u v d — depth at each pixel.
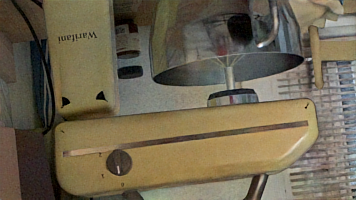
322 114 2.288
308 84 2.280
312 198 2.278
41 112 1.832
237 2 0.949
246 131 0.978
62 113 1.022
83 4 1.008
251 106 0.984
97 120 0.999
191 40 0.955
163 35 0.985
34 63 1.848
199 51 0.950
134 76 1.392
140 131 0.989
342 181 2.275
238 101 1.005
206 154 0.982
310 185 2.277
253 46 0.943
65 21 1.009
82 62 1.006
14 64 1.462
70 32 1.008
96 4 1.010
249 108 0.983
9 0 1.200
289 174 2.312
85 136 0.995
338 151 2.337
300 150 0.978
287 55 1.084
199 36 0.950
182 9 0.968
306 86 2.335
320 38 2.291
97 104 1.009
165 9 0.990
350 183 2.327
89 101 1.008
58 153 1.001
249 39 0.943
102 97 1.005
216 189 2.316
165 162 0.986
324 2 1.191
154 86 2.331
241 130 0.978
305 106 0.976
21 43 1.729
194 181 0.999
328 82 2.270
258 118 0.978
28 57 1.813
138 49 1.379
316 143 2.281
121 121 0.995
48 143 1.573
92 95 1.005
